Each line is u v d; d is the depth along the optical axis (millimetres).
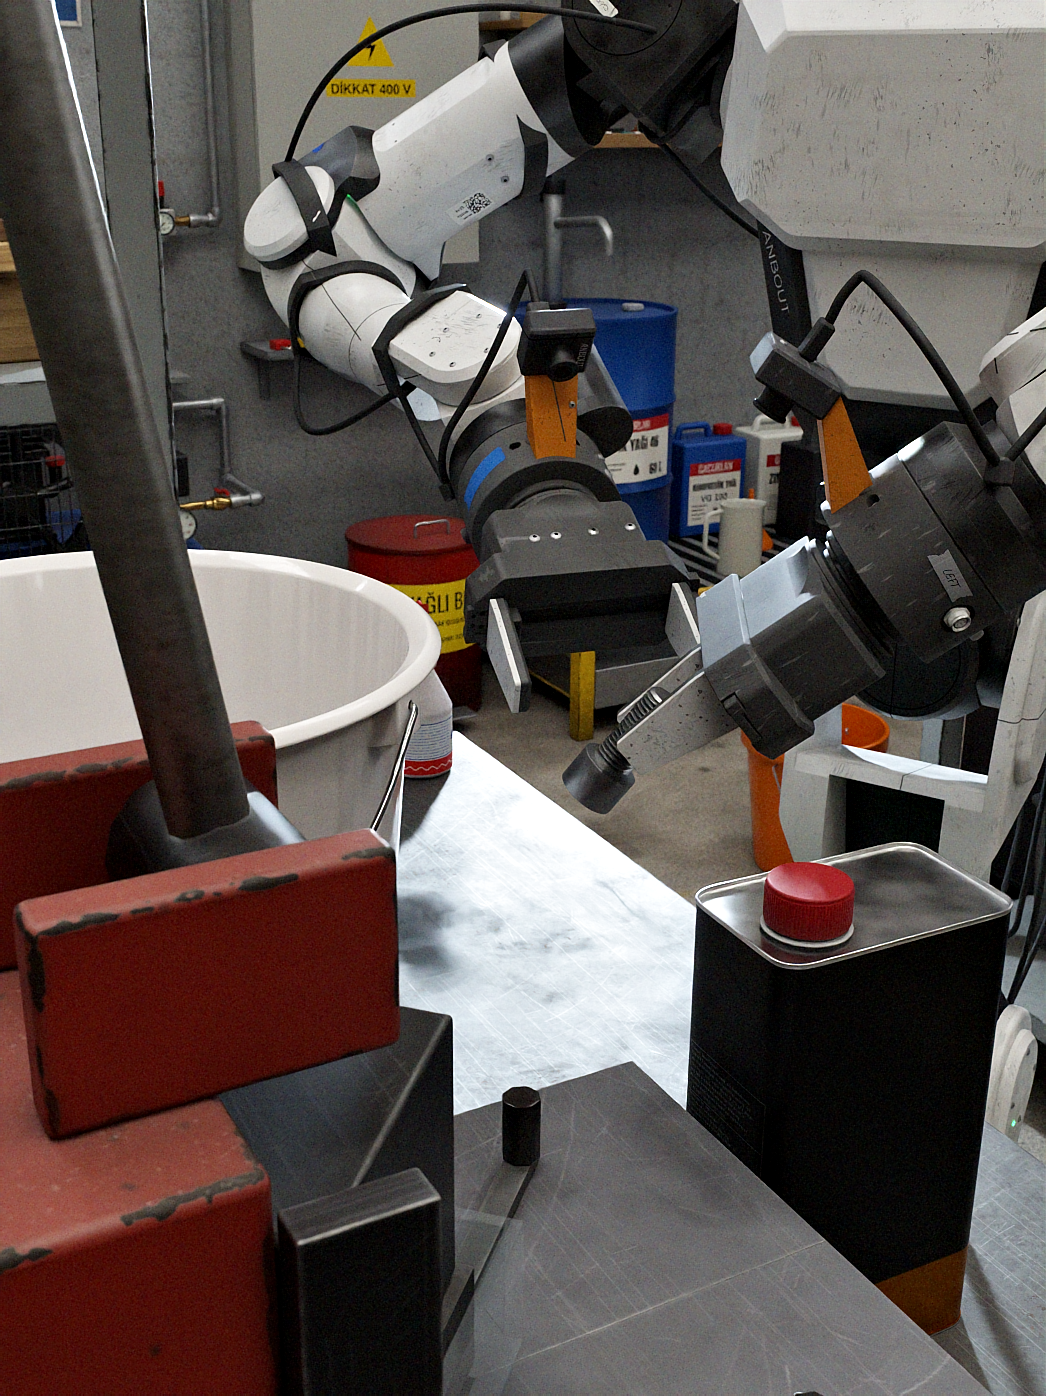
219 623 785
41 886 392
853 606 717
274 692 785
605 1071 622
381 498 3795
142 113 1069
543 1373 474
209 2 3215
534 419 873
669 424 3654
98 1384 317
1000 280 928
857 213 948
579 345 851
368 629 733
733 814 3177
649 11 1024
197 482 3568
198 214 3388
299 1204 352
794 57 933
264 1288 329
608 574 836
